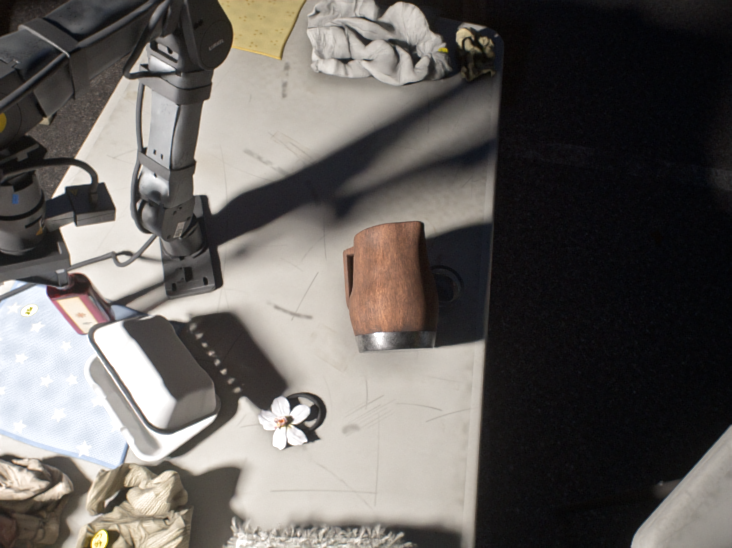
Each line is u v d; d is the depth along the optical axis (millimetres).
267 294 838
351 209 935
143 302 810
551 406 1572
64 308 693
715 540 727
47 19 465
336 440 740
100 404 730
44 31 452
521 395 1579
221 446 721
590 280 1803
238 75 1066
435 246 915
